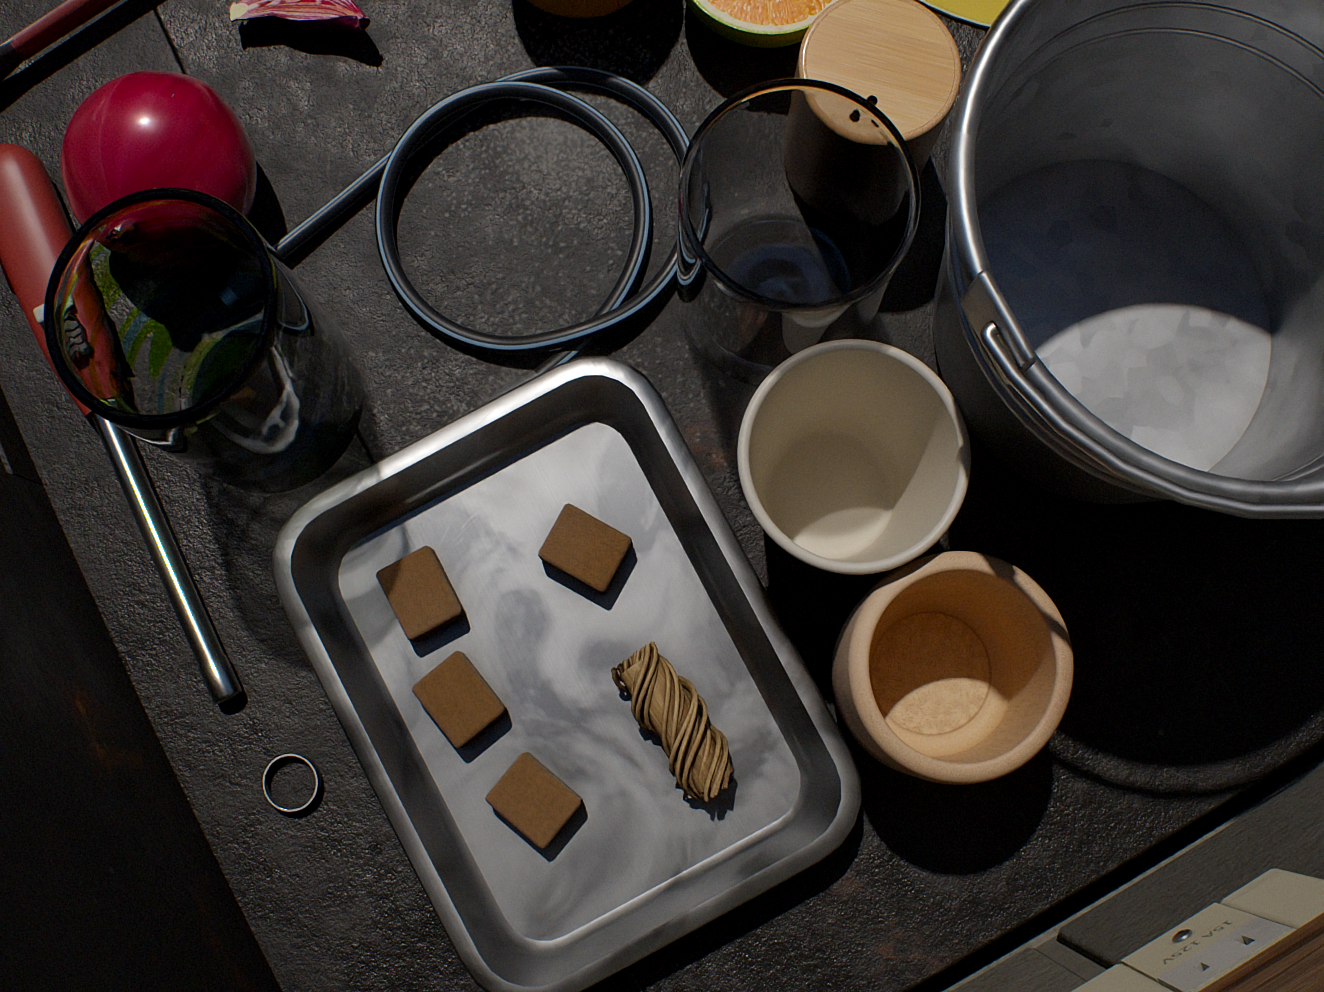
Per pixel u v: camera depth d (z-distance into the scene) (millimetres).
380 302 611
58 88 624
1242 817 597
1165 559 598
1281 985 199
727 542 568
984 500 601
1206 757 587
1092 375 603
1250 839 561
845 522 594
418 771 579
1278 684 591
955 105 624
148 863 507
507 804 566
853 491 596
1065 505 601
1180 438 600
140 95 547
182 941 500
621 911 573
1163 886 567
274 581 566
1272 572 598
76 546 596
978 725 576
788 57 627
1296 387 572
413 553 579
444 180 618
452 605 576
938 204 618
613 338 609
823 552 592
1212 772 586
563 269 613
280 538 567
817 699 560
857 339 515
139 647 591
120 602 593
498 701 572
